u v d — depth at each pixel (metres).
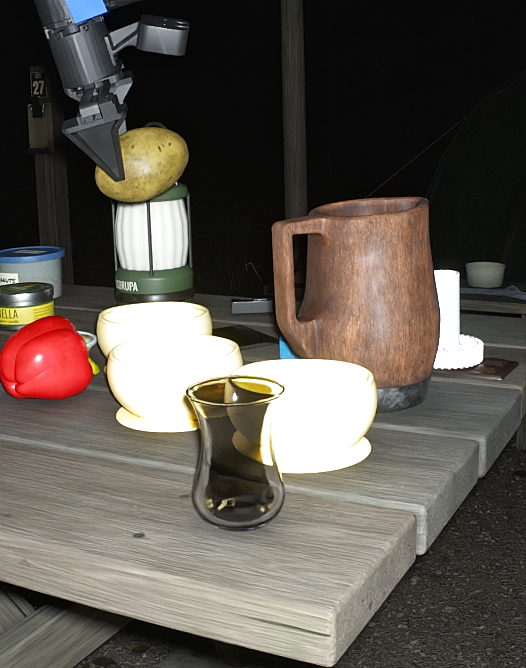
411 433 0.787
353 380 0.787
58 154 3.863
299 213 3.390
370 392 0.724
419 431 0.798
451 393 0.891
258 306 1.246
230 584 0.544
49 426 0.826
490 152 5.364
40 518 0.637
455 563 2.140
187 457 0.747
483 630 1.850
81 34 0.855
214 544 0.595
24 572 0.610
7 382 0.880
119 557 0.580
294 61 3.264
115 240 1.299
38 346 0.866
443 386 0.914
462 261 5.308
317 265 0.836
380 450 0.751
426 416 0.828
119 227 1.272
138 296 1.268
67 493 0.680
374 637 1.846
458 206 5.403
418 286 0.823
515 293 2.837
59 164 3.875
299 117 3.314
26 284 1.242
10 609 1.189
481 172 5.355
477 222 5.271
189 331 0.953
